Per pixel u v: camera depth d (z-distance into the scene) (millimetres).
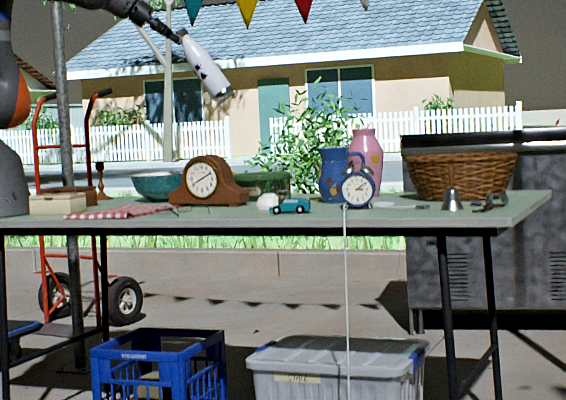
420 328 4347
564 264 4131
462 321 4563
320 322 4697
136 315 4891
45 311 4968
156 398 3191
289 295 5447
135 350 3429
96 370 3160
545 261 4148
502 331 4320
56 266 6767
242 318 4883
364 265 5877
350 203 2727
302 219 2549
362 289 5519
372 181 2708
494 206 2549
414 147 4217
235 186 3040
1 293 3059
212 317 4945
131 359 3108
